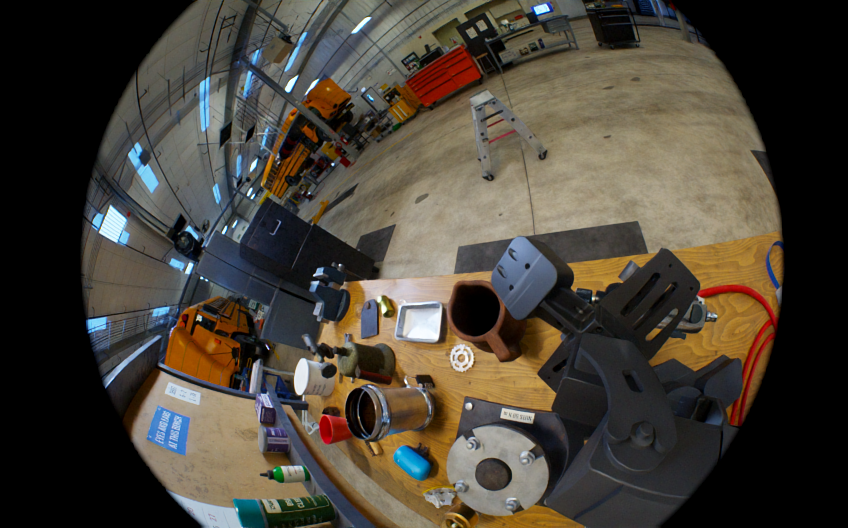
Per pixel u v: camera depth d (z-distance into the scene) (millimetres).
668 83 780
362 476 1145
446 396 426
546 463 174
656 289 79
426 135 3843
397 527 191
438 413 413
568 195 1343
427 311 587
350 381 641
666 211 773
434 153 3109
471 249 1705
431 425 404
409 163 3535
